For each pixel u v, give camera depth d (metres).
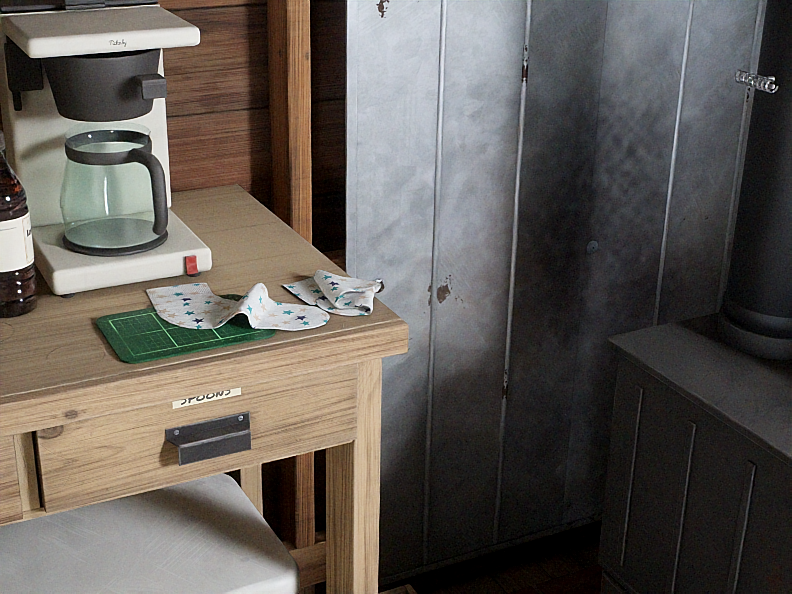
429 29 1.886
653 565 1.835
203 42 1.853
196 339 1.342
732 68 2.204
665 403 1.741
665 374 1.701
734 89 2.225
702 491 1.699
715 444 1.656
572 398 2.325
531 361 2.241
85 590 1.586
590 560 2.490
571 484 2.409
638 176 2.193
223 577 1.618
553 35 1.998
